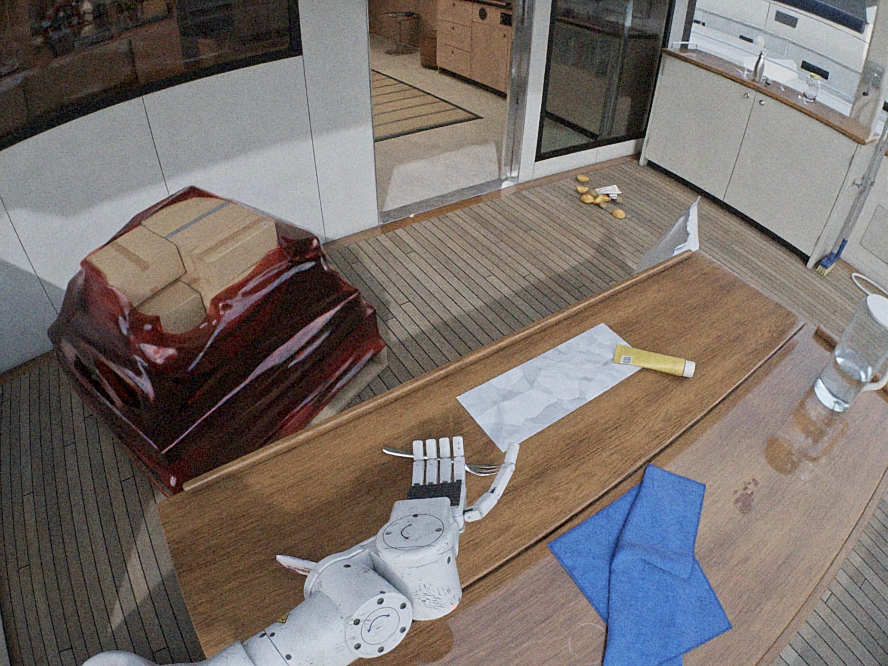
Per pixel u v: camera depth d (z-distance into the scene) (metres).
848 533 0.667
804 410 0.867
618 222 2.721
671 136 2.985
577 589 0.647
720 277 1.183
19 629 1.079
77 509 1.417
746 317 1.069
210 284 1.484
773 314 1.079
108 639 1.126
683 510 0.727
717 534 0.695
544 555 0.686
